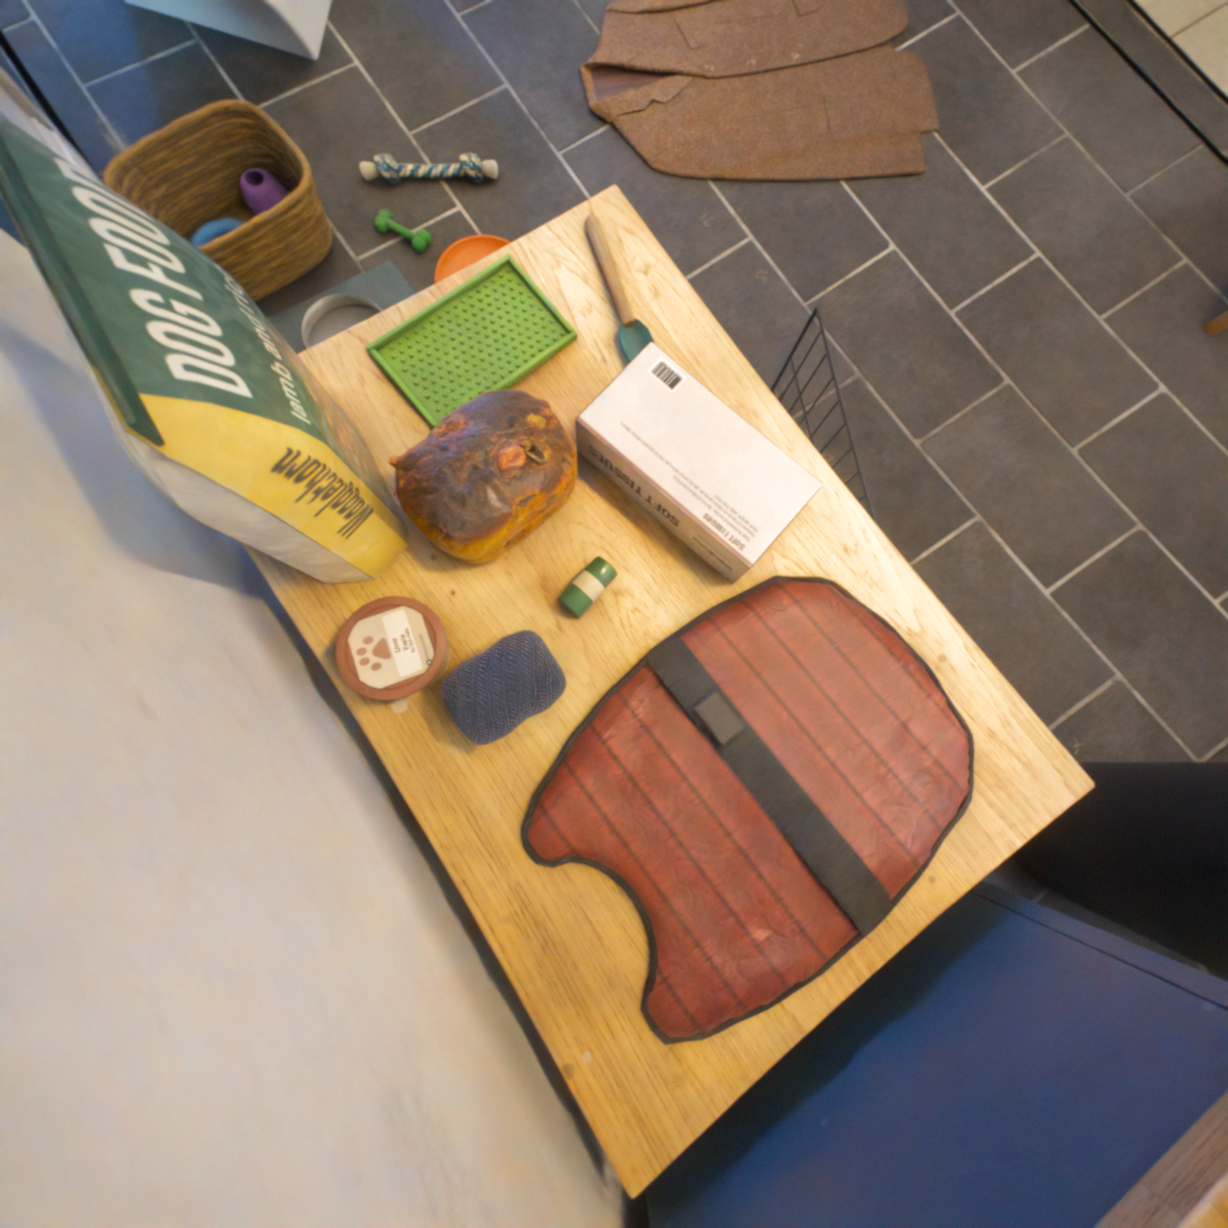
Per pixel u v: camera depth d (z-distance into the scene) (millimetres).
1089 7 1649
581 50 1532
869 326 1432
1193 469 1404
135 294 363
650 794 576
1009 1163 409
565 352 689
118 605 425
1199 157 1576
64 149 1229
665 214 1459
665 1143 541
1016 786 621
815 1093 556
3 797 268
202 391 362
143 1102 244
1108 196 1538
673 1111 546
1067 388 1428
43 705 316
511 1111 492
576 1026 553
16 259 676
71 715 328
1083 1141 394
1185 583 1347
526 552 638
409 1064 406
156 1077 254
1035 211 1519
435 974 504
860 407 1390
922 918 590
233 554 670
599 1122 541
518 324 683
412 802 581
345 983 393
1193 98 1610
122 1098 238
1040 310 1466
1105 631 1314
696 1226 520
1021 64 1604
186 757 386
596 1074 547
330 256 1379
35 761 292
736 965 551
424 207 1420
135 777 339
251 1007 316
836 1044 590
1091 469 1392
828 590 632
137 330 352
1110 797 972
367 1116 346
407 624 558
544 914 569
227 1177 257
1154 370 1448
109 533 475
